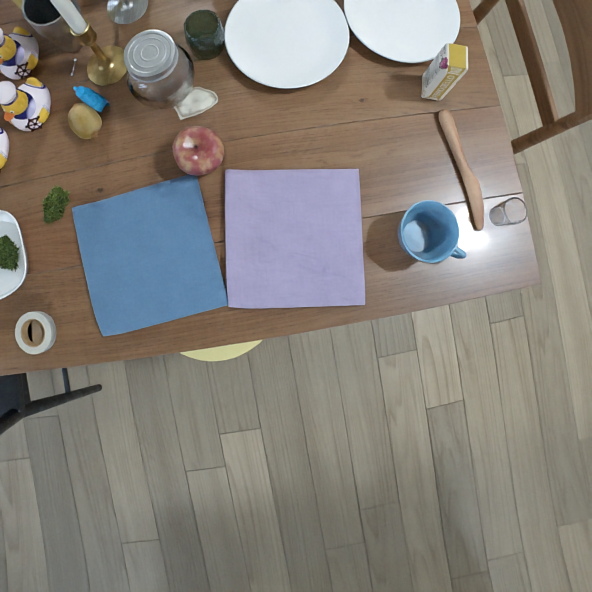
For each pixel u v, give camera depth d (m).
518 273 0.600
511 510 1.265
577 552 1.255
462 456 1.281
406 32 0.627
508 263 0.601
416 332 1.321
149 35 0.502
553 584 1.243
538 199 1.379
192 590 1.211
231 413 1.279
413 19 0.630
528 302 1.341
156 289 0.579
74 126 0.566
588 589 1.244
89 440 1.254
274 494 1.254
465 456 1.281
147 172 0.600
